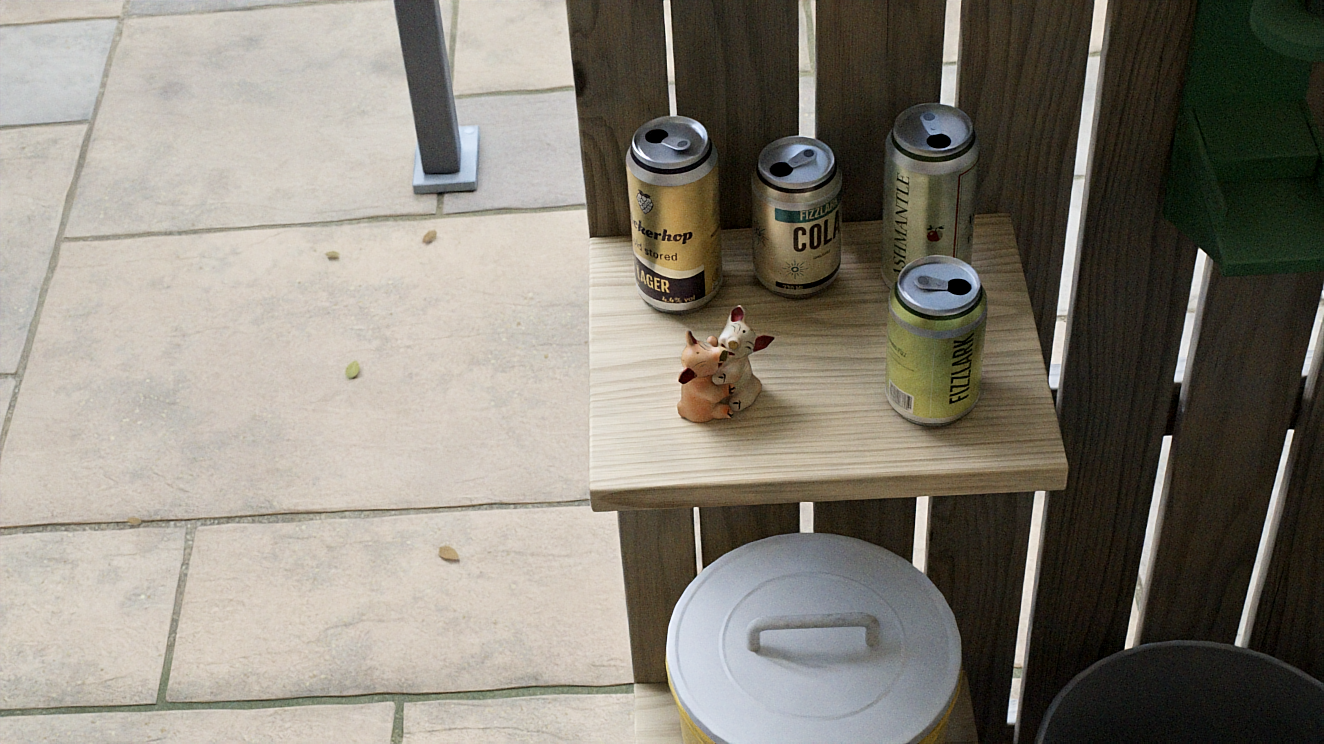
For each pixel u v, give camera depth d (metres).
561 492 2.637
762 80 1.481
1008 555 1.856
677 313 1.510
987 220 1.554
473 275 2.959
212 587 2.584
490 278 2.952
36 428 2.826
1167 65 1.461
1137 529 1.825
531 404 2.759
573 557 2.556
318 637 2.507
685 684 1.676
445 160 3.079
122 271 3.051
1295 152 1.419
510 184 3.101
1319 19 1.276
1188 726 1.878
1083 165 2.994
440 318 2.902
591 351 1.497
